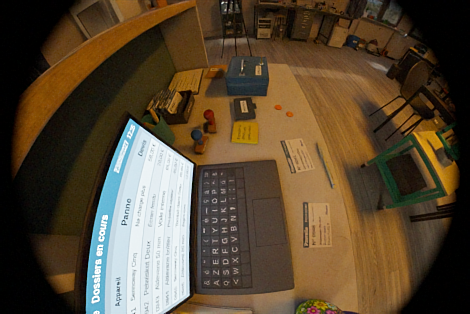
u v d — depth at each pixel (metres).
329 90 1.624
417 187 0.613
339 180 1.023
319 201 0.287
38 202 0.110
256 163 0.327
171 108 0.398
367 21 2.154
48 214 0.123
